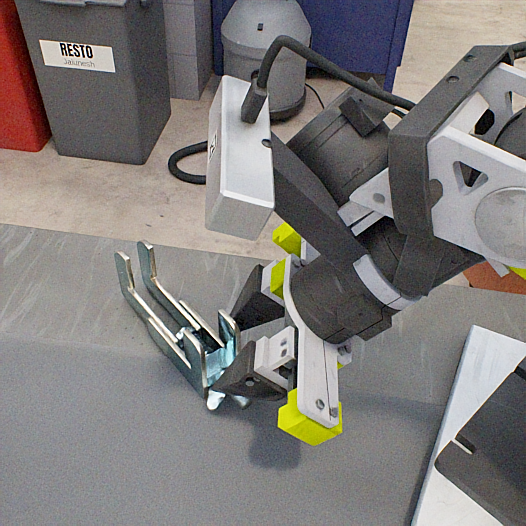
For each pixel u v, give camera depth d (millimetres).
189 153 2204
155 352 470
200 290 518
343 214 311
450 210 264
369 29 2425
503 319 503
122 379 447
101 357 461
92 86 1958
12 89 2021
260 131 280
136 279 526
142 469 397
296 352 352
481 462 379
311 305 352
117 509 378
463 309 510
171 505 380
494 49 289
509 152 245
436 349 479
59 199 2018
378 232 325
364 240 327
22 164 2156
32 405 430
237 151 263
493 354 451
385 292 327
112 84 1940
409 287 317
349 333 358
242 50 2144
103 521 372
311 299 352
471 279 1686
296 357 349
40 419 422
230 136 268
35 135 2163
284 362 351
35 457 401
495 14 3240
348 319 333
